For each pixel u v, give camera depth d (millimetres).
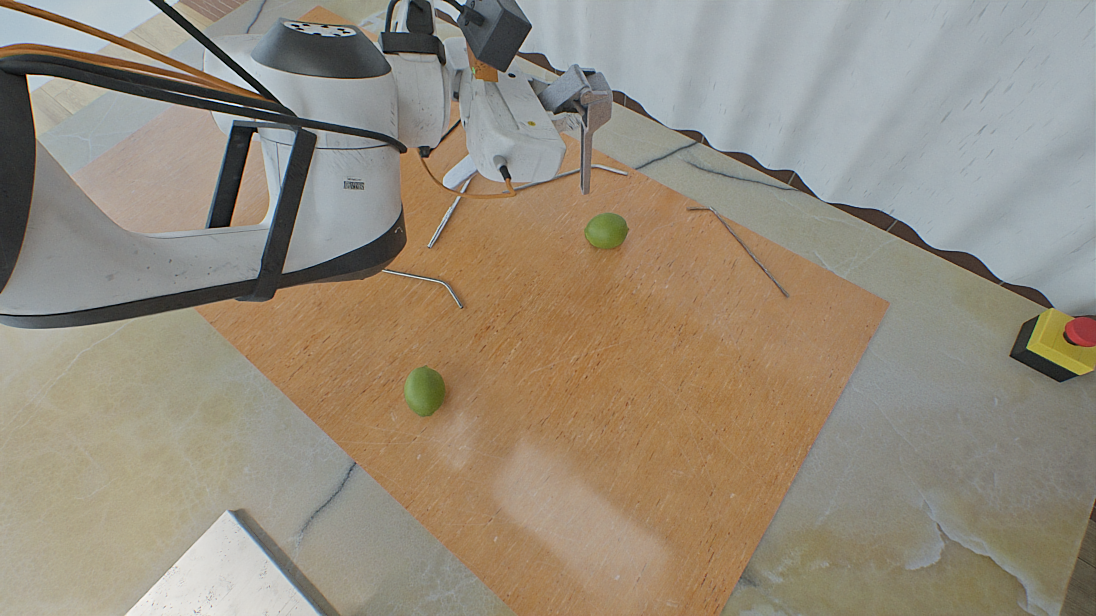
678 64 863
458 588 646
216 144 1037
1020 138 644
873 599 612
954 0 571
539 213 904
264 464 734
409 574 657
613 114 1007
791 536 648
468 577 651
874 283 802
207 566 662
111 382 810
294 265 347
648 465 696
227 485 724
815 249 837
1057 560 618
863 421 707
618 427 722
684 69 863
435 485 702
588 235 830
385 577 657
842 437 699
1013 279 779
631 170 935
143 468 743
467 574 652
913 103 684
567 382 758
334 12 1222
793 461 686
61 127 1096
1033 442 680
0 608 670
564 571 644
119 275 253
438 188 945
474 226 900
